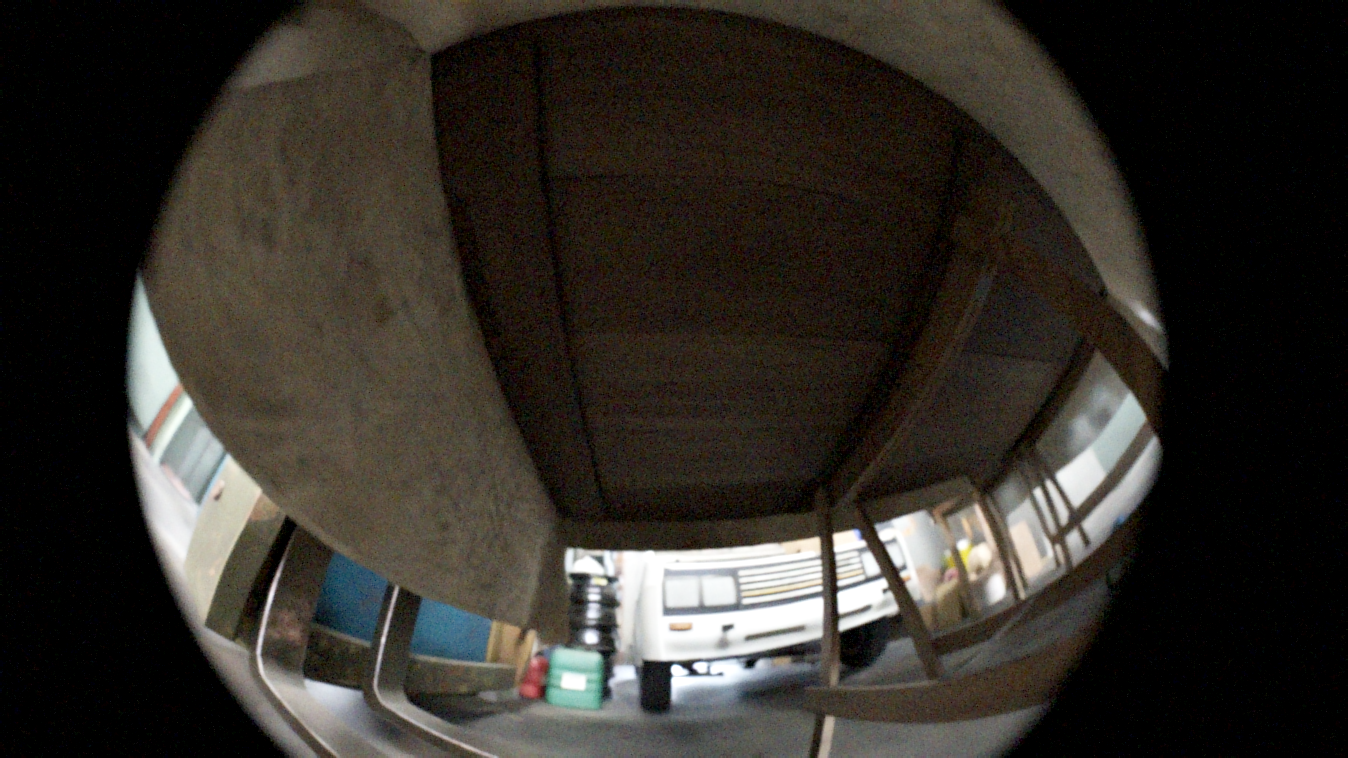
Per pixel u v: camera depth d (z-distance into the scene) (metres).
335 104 0.094
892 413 0.473
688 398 0.527
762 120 0.250
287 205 0.093
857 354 0.459
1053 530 0.627
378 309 0.232
